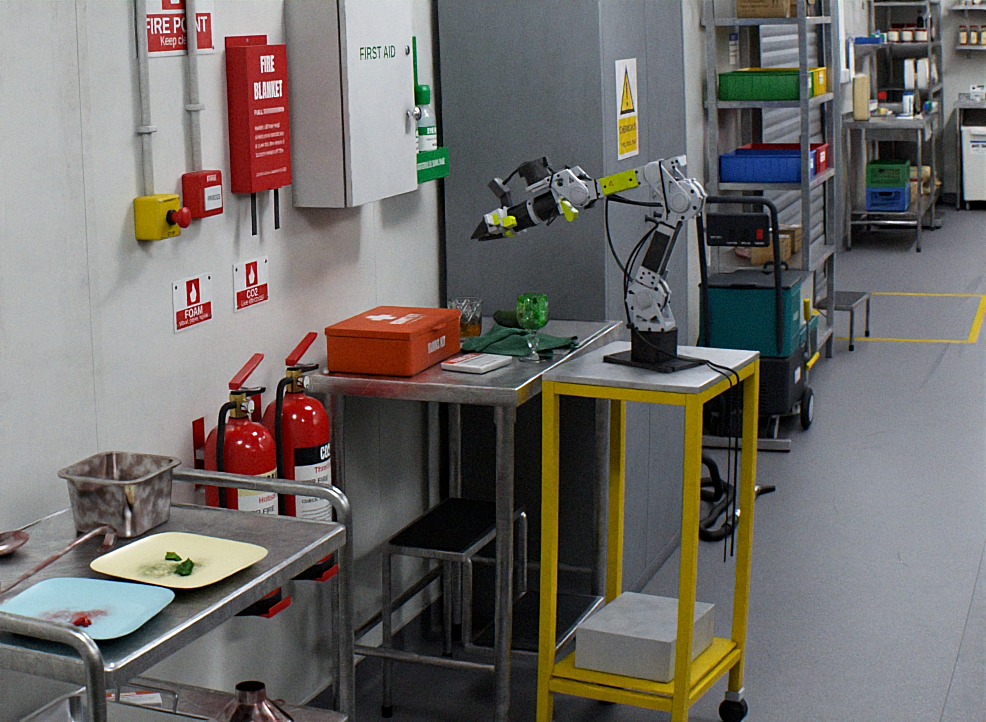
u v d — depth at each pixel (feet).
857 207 35.912
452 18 14.033
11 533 8.490
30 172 9.315
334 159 11.791
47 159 9.453
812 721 11.509
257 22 11.555
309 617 12.329
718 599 14.513
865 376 22.953
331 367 11.989
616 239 13.773
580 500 13.768
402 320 12.117
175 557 8.066
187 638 7.179
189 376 10.795
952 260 32.784
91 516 8.586
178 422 10.681
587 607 12.682
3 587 7.703
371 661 13.298
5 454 9.114
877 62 41.302
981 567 14.289
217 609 7.403
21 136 9.242
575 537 13.816
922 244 35.361
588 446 13.694
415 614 14.049
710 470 16.892
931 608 13.459
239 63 11.122
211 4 10.997
